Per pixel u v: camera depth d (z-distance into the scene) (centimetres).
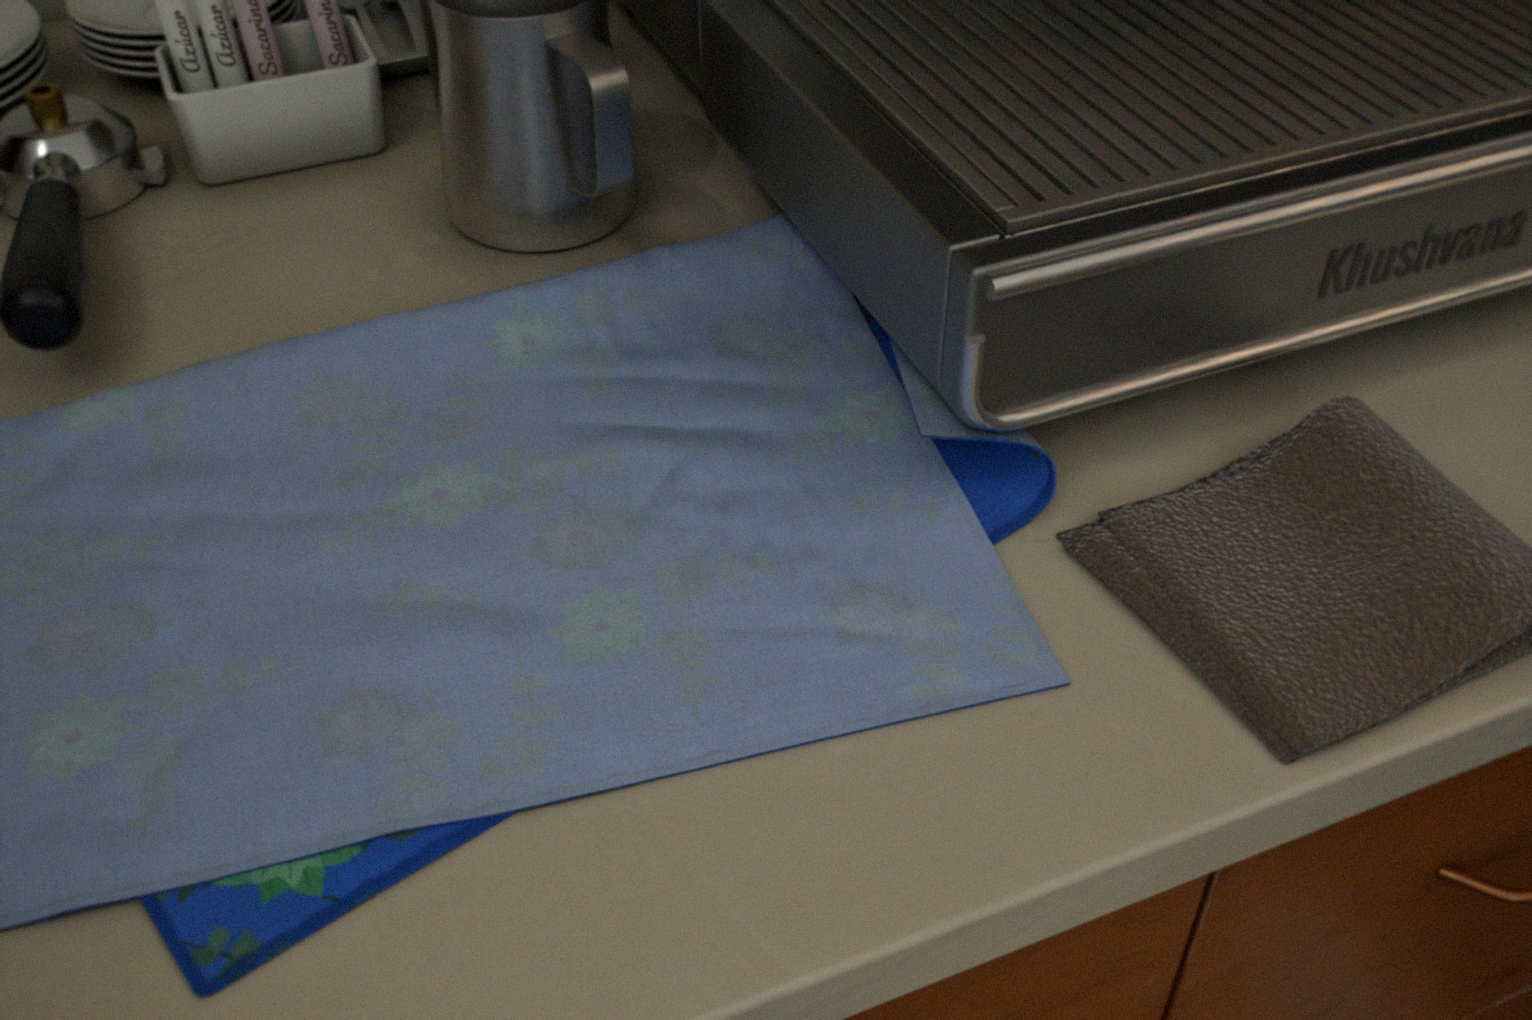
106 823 45.2
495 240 69.1
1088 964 55.2
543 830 45.4
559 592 52.4
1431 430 59.5
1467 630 49.4
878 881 44.0
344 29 77.5
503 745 47.5
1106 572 53.1
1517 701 49.1
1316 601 51.3
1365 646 49.7
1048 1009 56.2
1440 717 48.5
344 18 77.1
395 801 45.6
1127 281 51.9
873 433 59.1
